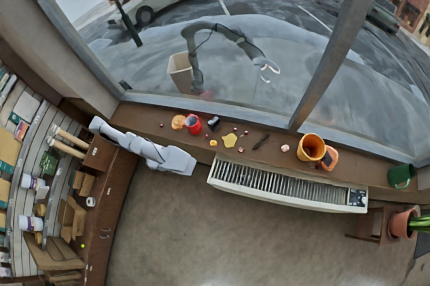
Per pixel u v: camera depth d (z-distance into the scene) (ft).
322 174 2.239
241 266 3.488
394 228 1.558
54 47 1.375
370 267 2.338
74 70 2.027
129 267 3.630
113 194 3.986
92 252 2.889
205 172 4.876
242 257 3.614
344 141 2.251
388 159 1.957
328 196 2.290
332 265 2.907
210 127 2.662
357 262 2.650
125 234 4.195
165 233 4.156
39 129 2.247
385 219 1.905
